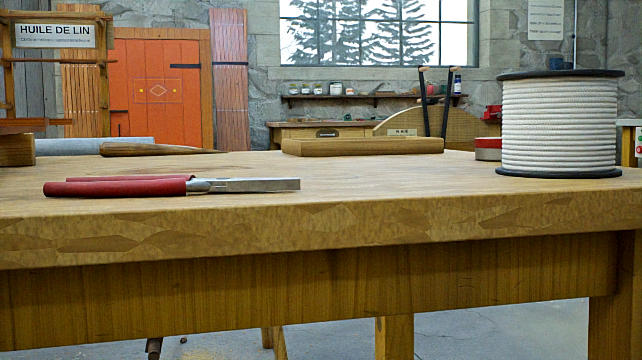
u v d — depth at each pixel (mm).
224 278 483
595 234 561
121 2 5588
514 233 484
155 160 946
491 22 6463
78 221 406
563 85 578
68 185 482
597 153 585
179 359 2380
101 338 465
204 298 481
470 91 6475
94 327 463
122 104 5031
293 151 1026
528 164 601
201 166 807
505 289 543
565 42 6693
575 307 2958
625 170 662
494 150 812
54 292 454
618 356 573
